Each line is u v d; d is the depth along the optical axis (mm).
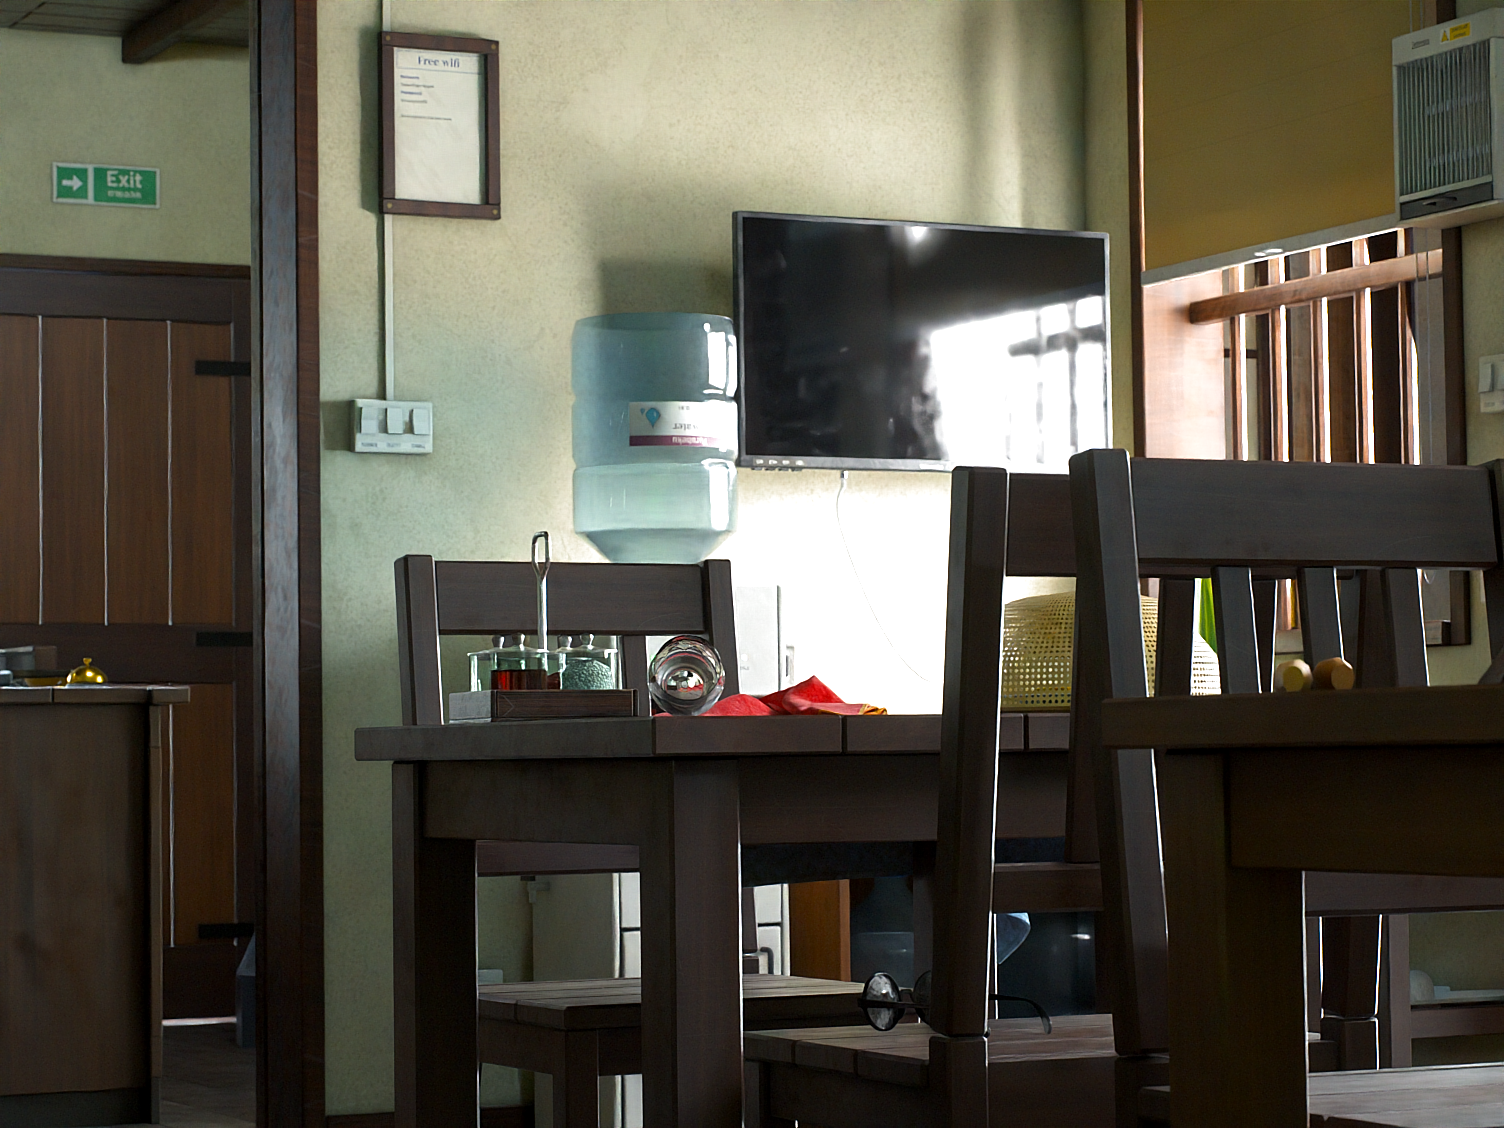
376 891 5885
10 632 9750
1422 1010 5251
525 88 6076
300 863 5822
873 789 3283
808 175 6305
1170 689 3064
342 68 5933
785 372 6073
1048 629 3458
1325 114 5860
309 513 5857
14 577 9771
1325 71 5864
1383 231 5707
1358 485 2934
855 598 6303
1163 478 2859
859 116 6356
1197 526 2864
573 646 4241
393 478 5935
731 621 4327
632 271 6146
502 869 4145
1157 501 2853
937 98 6428
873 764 3285
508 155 6056
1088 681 2824
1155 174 6311
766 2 6287
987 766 2982
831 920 5856
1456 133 5554
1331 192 5843
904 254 6186
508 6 6070
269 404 5981
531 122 6077
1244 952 2418
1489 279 5505
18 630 9760
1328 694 2254
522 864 4158
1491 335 5499
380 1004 5878
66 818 7111
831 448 6104
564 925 5807
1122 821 2781
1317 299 6069
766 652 5785
